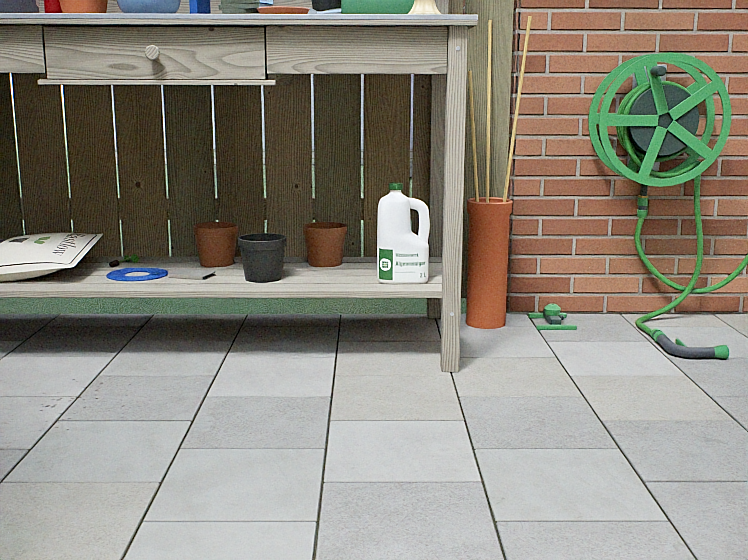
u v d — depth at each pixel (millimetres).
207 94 2641
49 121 2655
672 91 2485
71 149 2674
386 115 2659
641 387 2126
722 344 2476
